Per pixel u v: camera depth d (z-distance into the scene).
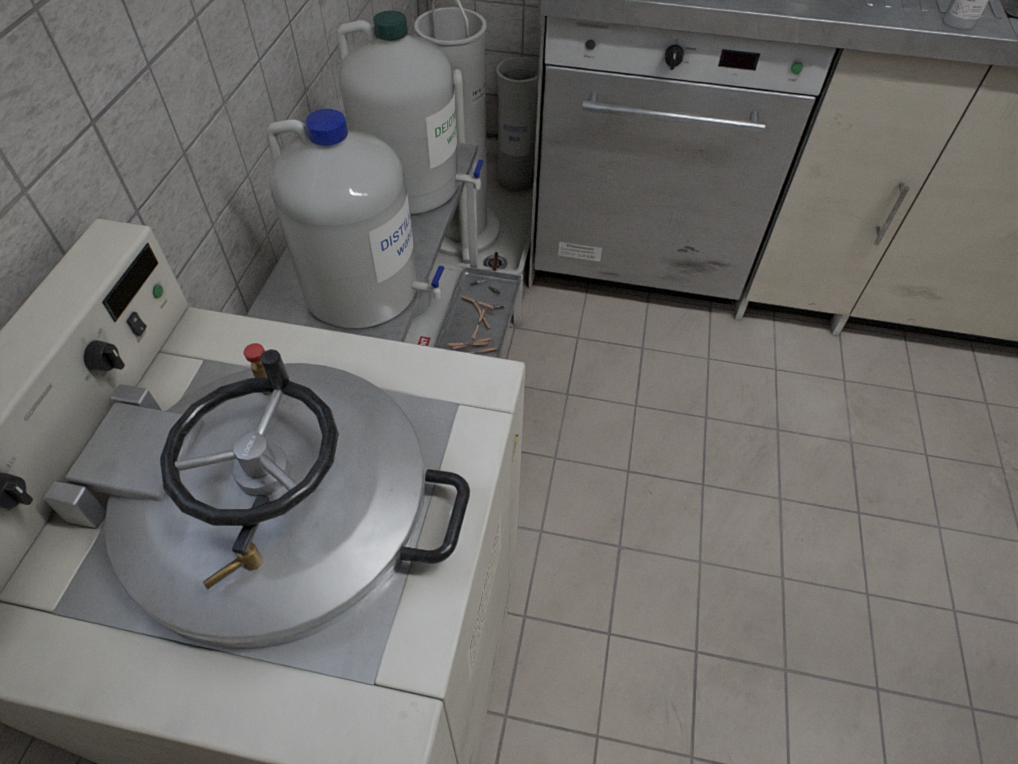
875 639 1.560
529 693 1.483
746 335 2.096
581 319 2.128
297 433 0.853
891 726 1.453
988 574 1.655
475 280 1.947
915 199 1.691
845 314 2.004
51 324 0.824
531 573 1.643
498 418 0.935
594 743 1.427
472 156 1.649
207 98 1.207
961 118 1.524
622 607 1.596
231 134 1.296
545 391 1.962
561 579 1.635
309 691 0.727
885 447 1.865
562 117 1.701
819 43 1.427
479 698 1.167
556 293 2.191
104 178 0.999
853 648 1.547
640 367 2.019
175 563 0.756
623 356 2.041
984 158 1.577
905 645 1.553
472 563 0.813
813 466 1.826
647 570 1.650
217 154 1.262
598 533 1.705
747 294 2.023
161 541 0.771
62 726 0.803
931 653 1.543
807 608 1.600
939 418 1.923
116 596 0.785
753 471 1.815
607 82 1.611
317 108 1.628
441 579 0.801
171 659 0.744
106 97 0.977
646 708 1.469
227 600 0.737
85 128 0.951
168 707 0.716
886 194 1.692
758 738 1.436
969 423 1.914
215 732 0.703
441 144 1.424
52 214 0.918
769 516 1.738
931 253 1.793
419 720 0.711
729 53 1.506
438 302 1.901
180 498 0.725
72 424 0.848
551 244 2.015
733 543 1.694
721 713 1.464
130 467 0.813
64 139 0.916
